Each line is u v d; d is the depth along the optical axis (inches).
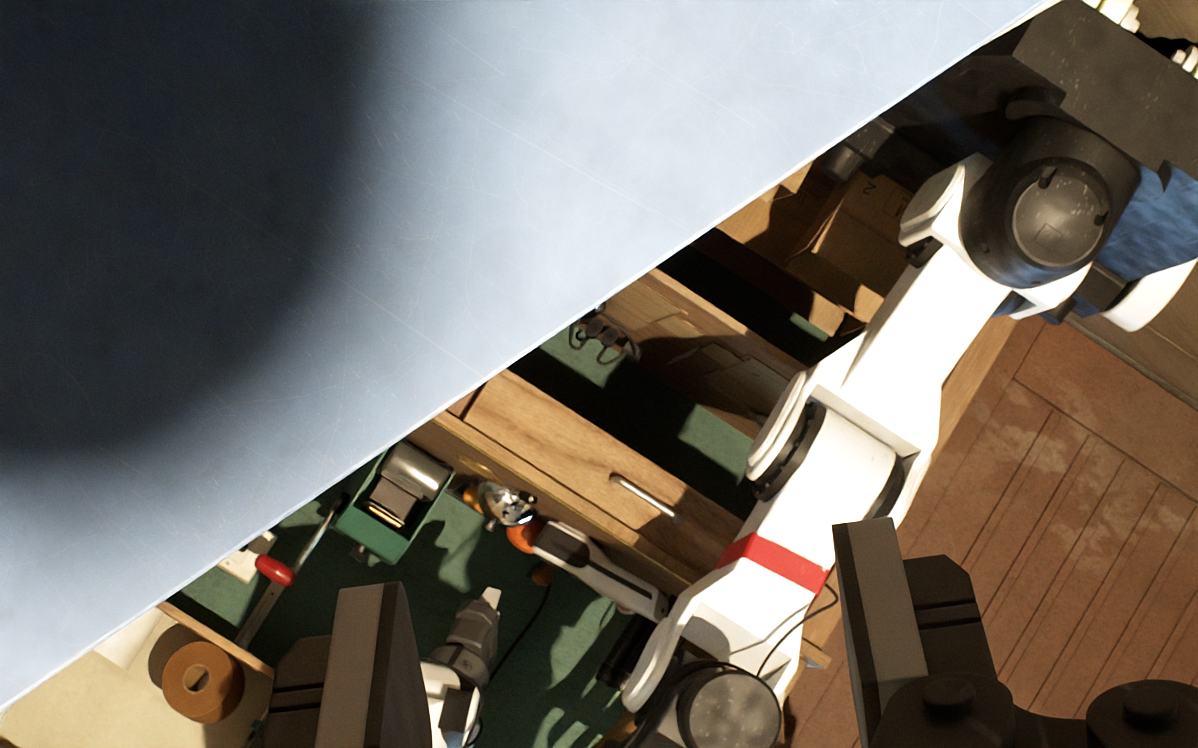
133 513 28.66
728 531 145.69
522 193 29.66
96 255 28.78
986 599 176.20
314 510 168.12
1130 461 178.65
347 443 29.13
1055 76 122.18
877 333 133.68
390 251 29.35
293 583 167.58
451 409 143.45
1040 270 122.70
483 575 169.74
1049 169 122.03
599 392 171.88
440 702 131.51
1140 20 127.81
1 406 28.49
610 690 170.69
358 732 10.66
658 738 123.87
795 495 132.10
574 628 170.55
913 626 10.76
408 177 29.44
